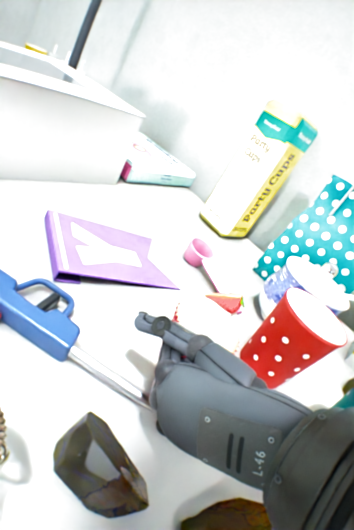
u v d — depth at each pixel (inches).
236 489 7.53
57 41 40.15
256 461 4.72
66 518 5.34
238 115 24.38
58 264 10.31
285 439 4.28
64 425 6.88
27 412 6.69
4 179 13.92
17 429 6.28
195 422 5.45
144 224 17.38
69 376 7.97
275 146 17.78
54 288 9.52
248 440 4.82
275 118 17.63
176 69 27.64
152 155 24.54
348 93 18.78
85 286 11.01
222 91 24.95
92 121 15.14
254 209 20.86
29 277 10.02
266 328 10.85
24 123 12.66
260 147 18.59
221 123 25.52
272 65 21.80
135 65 30.96
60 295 9.53
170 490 6.79
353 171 19.51
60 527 5.14
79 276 11.28
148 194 21.47
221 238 21.62
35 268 10.48
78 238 12.26
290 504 3.50
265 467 4.64
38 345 8.06
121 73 32.50
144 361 9.62
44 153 14.51
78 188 16.93
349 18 17.45
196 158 27.73
